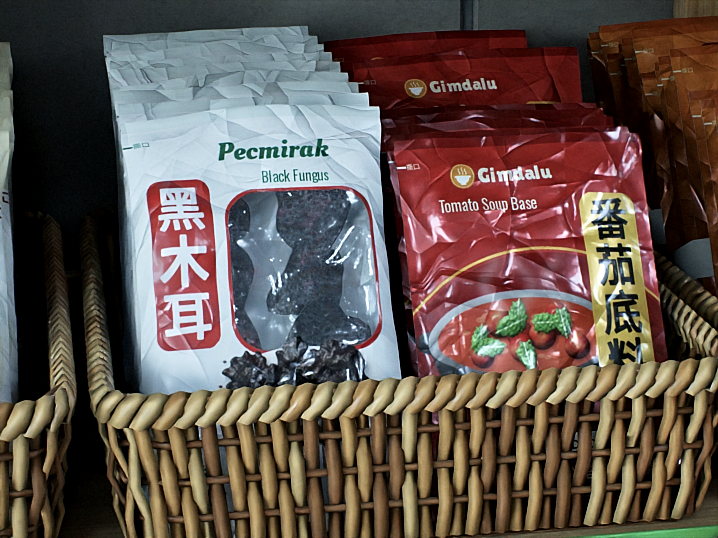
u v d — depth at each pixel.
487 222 0.906
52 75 1.212
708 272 1.006
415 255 0.906
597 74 1.175
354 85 0.984
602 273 0.907
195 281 0.874
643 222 0.929
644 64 1.098
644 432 0.858
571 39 1.269
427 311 0.898
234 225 0.897
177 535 0.839
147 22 1.214
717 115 0.976
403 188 0.914
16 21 1.198
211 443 0.817
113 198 1.244
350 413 0.822
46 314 1.012
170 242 0.872
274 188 0.894
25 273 1.131
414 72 1.027
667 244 1.060
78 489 0.927
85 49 1.211
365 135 0.916
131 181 0.894
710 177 1.004
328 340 0.877
